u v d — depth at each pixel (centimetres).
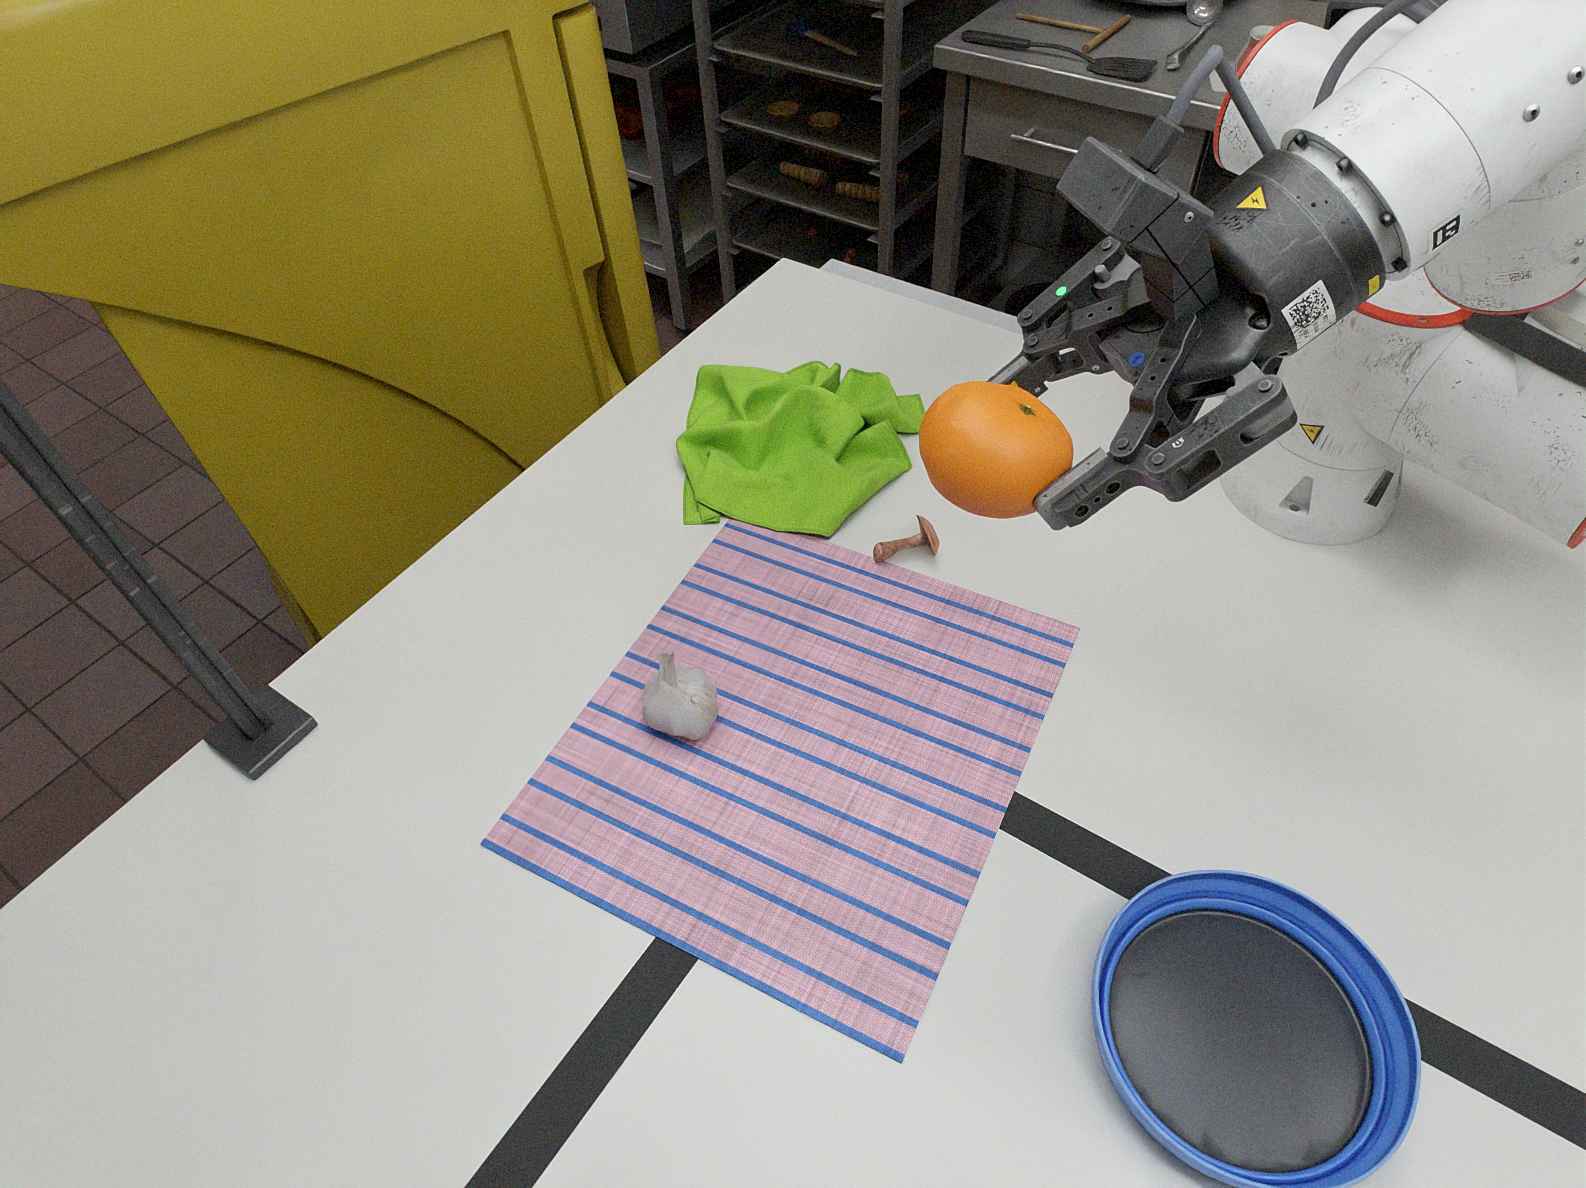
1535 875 63.7
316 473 113.9
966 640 78.1
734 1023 59.7
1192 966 60.4
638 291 124.6
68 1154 56.1
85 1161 55.9
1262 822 67.0
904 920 63.3
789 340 106.1
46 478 53.4
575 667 78.1
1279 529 84.0
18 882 165.2
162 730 184.7
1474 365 67.6
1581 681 73.4
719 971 61.8
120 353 268.3
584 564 85.5
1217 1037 57.4
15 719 187.9
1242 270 38.7
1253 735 71.5
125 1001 61.9
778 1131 55.7
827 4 209.4
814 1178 54.1
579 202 111.8
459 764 72.6
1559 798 67.2
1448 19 36.7
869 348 104.6
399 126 95.9
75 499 55.6
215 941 64.3
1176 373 40.5
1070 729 72.5
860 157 187.9
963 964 61.5
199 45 80.4
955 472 42.2
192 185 87.3
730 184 212.0
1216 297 41.1
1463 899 62.8
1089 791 69.1
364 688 77.5
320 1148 55.9
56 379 261.8
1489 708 72.2
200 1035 60.4
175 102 81.6
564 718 74.9
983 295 258.0
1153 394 40.2
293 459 111.0
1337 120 37.7
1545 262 45.0
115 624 202.8
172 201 87.0
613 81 267.6
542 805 69.8
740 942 62.8
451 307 110.8
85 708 188.8
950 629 78.9
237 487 108.6
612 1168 54.8
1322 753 70.3
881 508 88.6
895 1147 54.9
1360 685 74.0
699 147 239.0
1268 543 83.9
